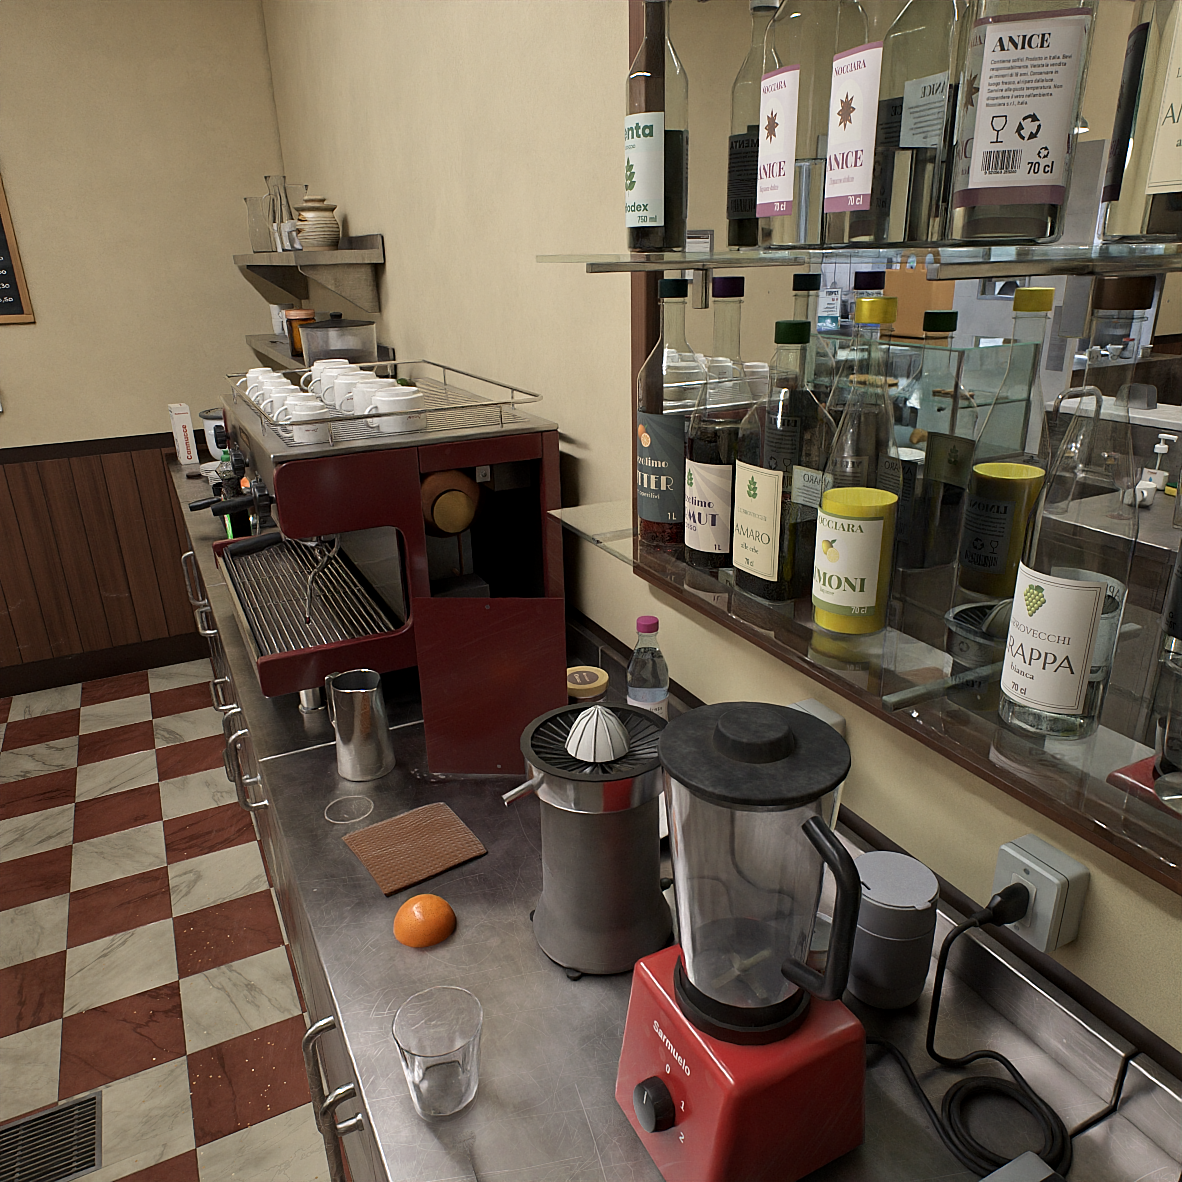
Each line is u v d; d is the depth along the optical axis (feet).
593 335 4.841
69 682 12.401
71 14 10.192
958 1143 2.529
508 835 3.950
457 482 5.477
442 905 3.409
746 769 2.065
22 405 11.150
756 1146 2.270
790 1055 2.260
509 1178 2.488
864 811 3.541
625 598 5.075
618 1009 3.031
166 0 10.535
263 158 11.477
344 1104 4.498
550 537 5.237
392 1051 2.894
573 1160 2.532
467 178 6.041
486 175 5.743
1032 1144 2.544
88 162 10.685
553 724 3.303
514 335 5.813
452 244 6.532
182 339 11.708
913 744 3.227
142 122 10.798
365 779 4.374
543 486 5.124
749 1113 2.212
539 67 4.832
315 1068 3.511
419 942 3.320
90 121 10.572
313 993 5.141
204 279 11.606
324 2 8.418
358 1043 2.926
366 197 8.354
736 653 4.156
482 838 3.935
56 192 10.639
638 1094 2.447
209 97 11.018
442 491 5.448
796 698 3.805
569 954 3.172
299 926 5.339
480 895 3.586
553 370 5.378
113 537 12.080
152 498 12.144
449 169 6.310
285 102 10.777
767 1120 2.256
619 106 4.194
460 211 6.268
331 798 4.254
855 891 1.916
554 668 4.185
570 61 4.524
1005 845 2.773
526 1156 2.547
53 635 12.125
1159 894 2.476
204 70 10.910
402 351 8.220
